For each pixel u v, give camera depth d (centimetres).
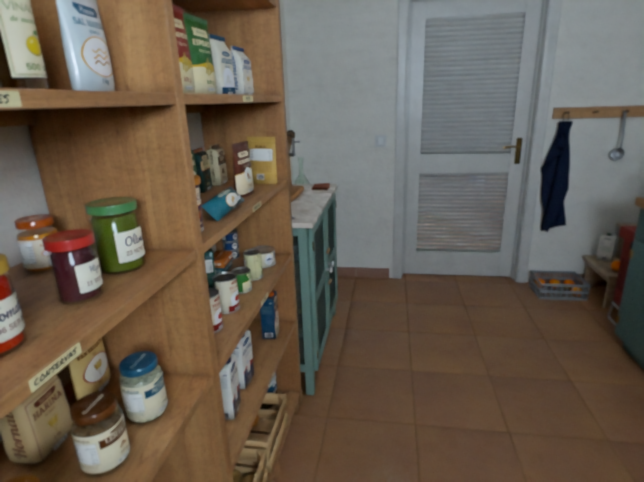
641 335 213.3
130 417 85.5
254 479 138.2
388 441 180.3
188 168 85.8
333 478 163.5
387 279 341.9
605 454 170.4
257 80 158.5
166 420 86.7
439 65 299.0
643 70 273.1
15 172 86.1
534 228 315.0
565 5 268.4
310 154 323.0
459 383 215.3
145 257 86.9
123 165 86.9
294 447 178.7
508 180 315.0
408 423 190.1
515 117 300.8
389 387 214.0
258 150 158.9
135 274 78.3
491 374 221.5
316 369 208.1
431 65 299.6
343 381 219.6
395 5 282.8
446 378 219.4
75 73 70.3
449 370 225.8
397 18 285.0
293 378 198.8
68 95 54.2
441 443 178.3
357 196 327.7
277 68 156.0
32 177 90.3
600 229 308.1
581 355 235.1
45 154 88.8
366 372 226.3
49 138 87.5
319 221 204.0
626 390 206.5
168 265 82.2
